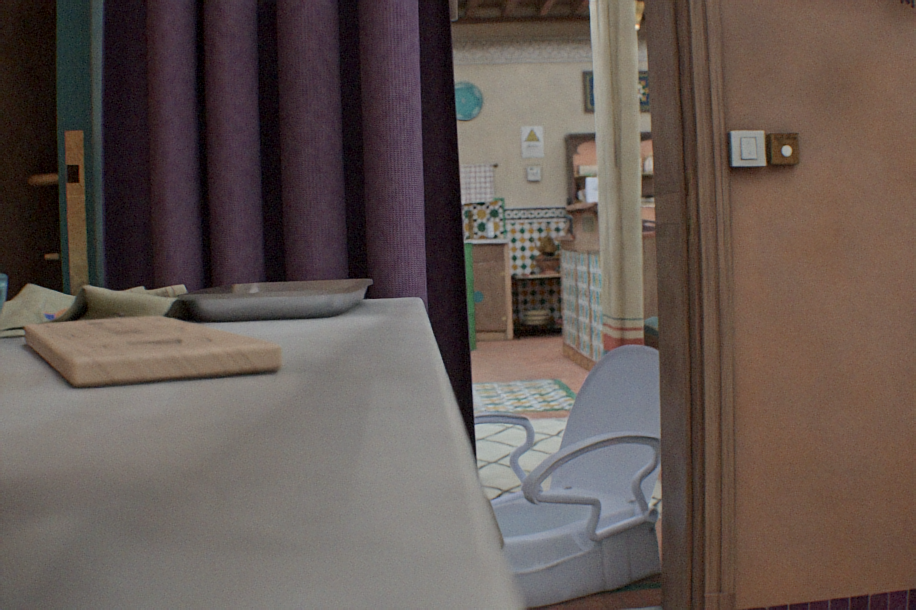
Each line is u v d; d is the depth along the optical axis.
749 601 2.352
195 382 0.469
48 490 0.259
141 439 0.330
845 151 2.309
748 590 2.350
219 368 0.478
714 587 2.326
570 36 10.371
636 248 5.729
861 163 2.312
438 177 1.266
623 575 2.877
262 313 0.838
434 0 1.257
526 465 4.491
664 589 2.663
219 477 0.273
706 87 2.267
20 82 1.476
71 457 0.302
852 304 2.327
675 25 2.322
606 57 5.744
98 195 1.258
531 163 10.422
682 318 2.372
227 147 1.104
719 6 2.260
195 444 0.320
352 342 0.631
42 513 0.235
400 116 1.109
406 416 0.360
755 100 2.293
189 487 0.261
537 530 3.140
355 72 1.273
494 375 7.507
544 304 10.498
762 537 2.345
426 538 0.211
